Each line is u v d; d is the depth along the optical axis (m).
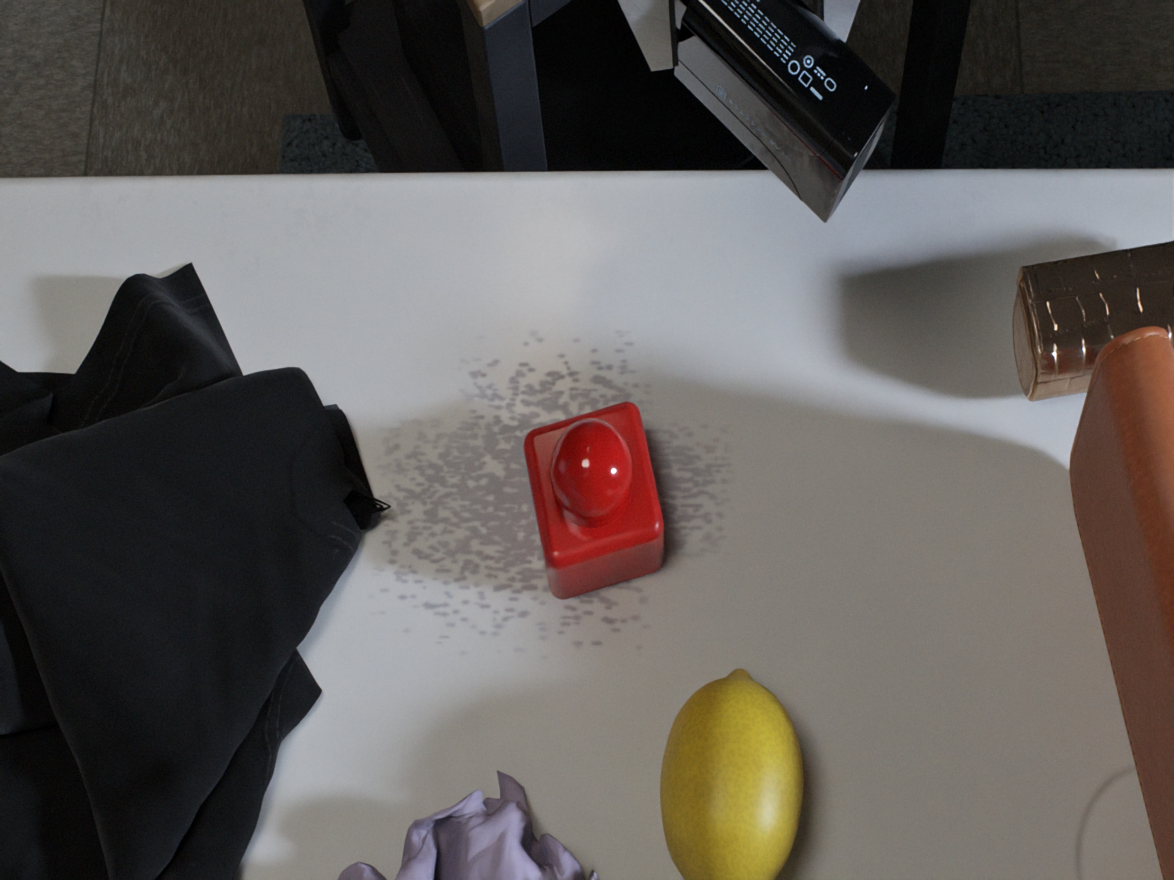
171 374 0.815
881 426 0.805
